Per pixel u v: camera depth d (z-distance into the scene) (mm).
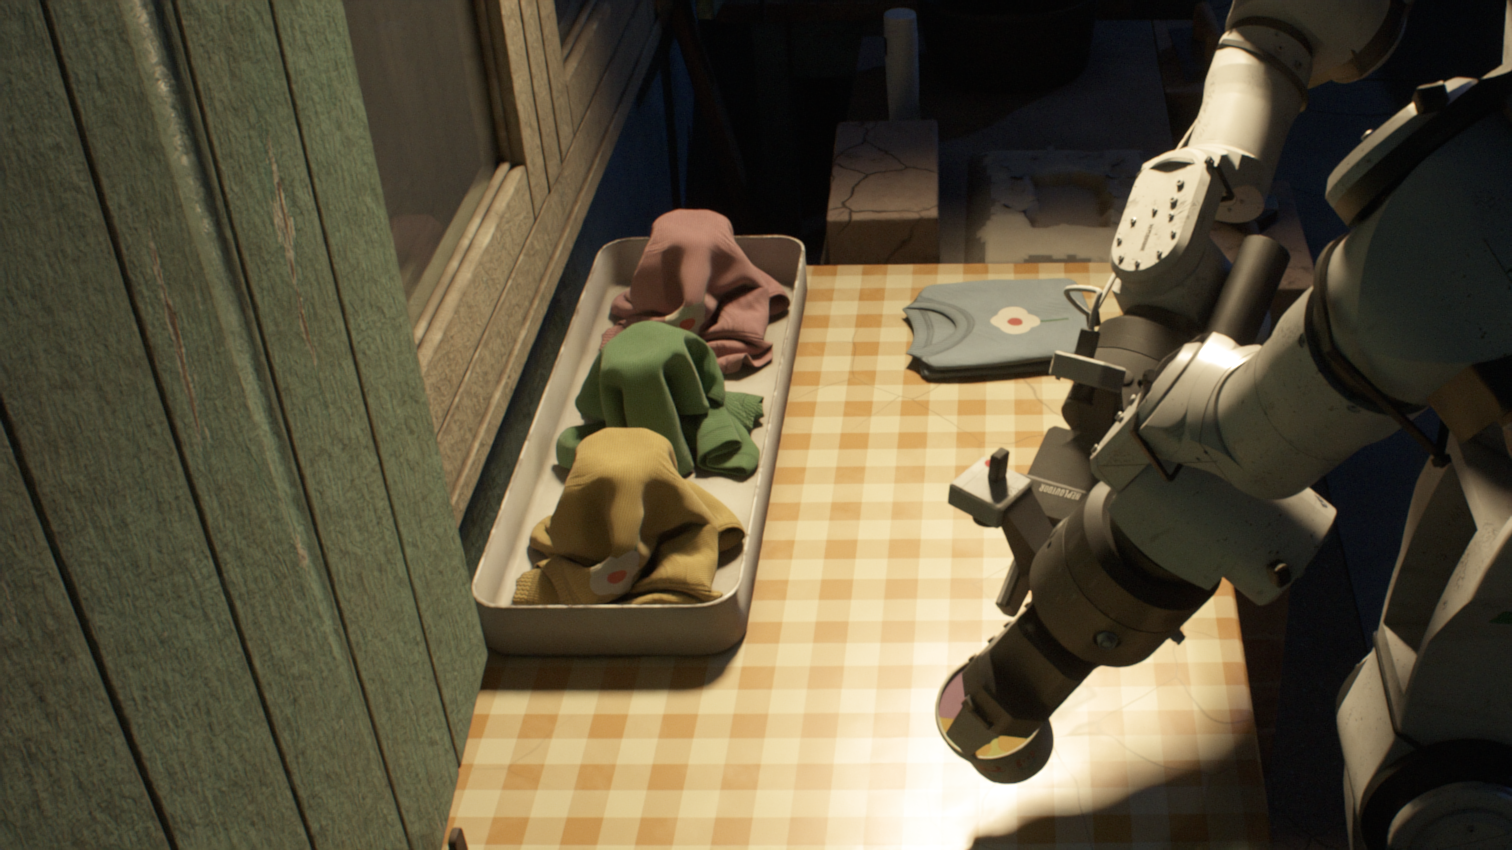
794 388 1620
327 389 883
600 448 1350
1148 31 2428
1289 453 818
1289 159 3690
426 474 1060
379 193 987
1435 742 1327
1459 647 1274
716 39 2641
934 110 2222
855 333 1697
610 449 1352
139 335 662
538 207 1549
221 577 734
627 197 2034
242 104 778
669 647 1315
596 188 1750
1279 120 1280
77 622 598
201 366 721
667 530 1373
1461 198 698
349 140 935
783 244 1754
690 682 1301
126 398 647
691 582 1344
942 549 1427
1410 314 710
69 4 609
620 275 1767
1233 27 1320
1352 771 1391
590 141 1743
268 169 809
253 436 777
